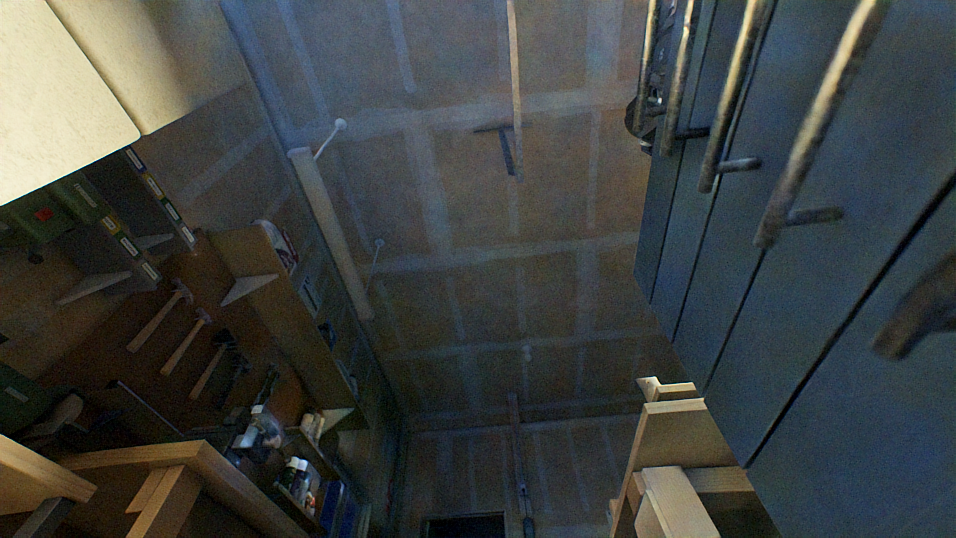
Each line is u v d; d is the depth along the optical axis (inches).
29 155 21.51
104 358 51.35
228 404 72.23
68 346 48.35
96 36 26.08
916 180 8.10
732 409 15.33
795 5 10.43
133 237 58.13
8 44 21.46
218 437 40.76
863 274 9.36
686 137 14.74
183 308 64.53
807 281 10.95
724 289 14.90
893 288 8.76
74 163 23.60
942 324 6.88
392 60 92.75
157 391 58.19
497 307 143.57
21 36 22.08
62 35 24.08
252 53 91.55
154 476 34.68
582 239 125.26
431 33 89.34
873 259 9.09
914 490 9.03
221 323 72.86
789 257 11.48
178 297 62.09
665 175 18.69
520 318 147.27
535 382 172.46
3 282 43.30
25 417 33.62
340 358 126.25
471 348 157.66
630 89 97.18
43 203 35.41
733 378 15.00
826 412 10.93
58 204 36.69
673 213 18.33
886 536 9.86
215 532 39.65
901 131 8.27
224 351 72.78
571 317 147.27
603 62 93.35
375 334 152.03
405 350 158.07
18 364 43.75
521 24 88.37
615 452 175.73
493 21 87.97
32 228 34.42
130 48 28.37
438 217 119.75
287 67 93.44
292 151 75.91
